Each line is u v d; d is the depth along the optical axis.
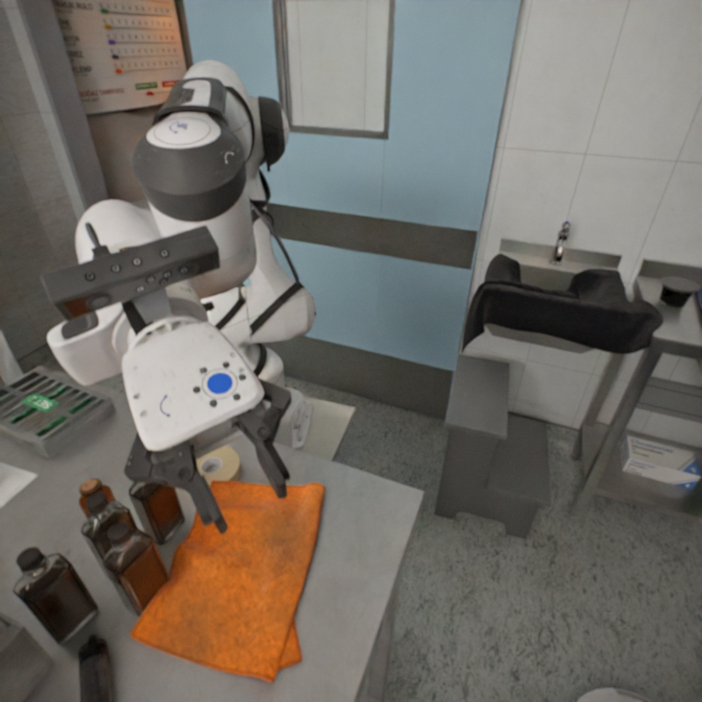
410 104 1.476
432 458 1.941
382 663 0.940
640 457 1.598
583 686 1.254
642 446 1.642
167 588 0.564
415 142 1.532
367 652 0.518
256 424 0.358
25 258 2.264
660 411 1.735
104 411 0.831
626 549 1.596
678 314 1.298
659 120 1.298
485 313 1.414
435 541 1.617
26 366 2.391
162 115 0.441
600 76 1.297
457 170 1.527
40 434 0.794
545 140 1.432
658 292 1.414
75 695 0.482
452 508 1.656
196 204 0.398
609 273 1.483
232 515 0.650
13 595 0.568
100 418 0.827
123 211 0.462
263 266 0.819
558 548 1.597
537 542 1.616
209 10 1.565
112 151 2.581
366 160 1.629
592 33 1.255
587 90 1.326
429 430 2.082
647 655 1.318
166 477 0.333
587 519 1.696
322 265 1.940
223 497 0.689
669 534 1.646
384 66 1.498
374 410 2.193
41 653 0.483
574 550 1.591
